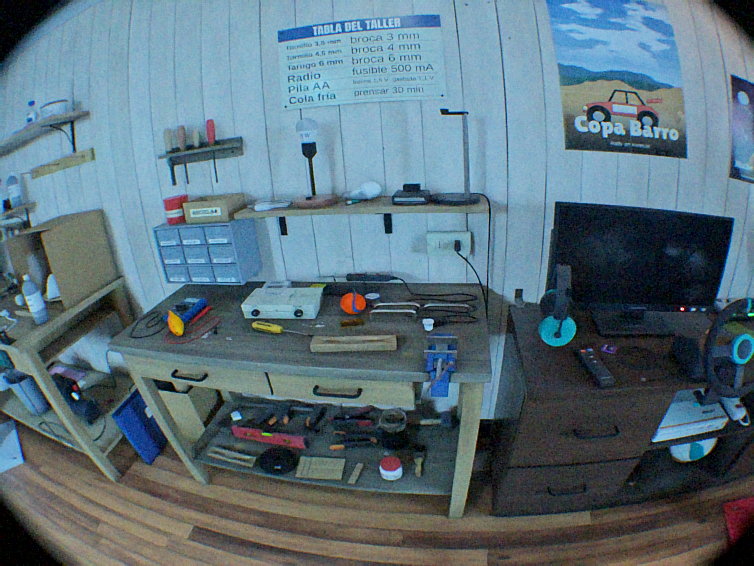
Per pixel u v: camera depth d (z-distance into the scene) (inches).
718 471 38.38
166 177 49.01
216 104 43.57
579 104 37.94
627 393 31.12
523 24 34.49
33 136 45.84
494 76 38.25
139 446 52.82
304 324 41.97
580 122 38.92
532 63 36.71
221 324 42.56
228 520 45.39
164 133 43.97
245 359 35.83
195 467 49.59
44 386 39.24
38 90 43.73
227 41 39.35
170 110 44.41
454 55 37.73
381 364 34.50
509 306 48.21
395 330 39.96
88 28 38.13
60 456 51.76
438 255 49.03
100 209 52.16
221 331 41.04
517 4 33.28
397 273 50.87
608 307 40.75
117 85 43.03
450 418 55.90
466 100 40.07
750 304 25.34
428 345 37.01
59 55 40.42
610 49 33.77
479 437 61.49
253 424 57.76
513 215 45.40
